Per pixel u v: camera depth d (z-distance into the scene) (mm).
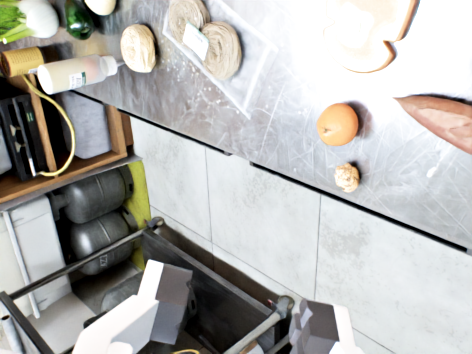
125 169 2753
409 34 558
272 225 1985
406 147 614
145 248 2602
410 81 578
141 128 2504
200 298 2333
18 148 2180
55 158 2531
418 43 554
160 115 1023
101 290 3081
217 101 863
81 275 3191
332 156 711
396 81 592
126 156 2580
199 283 2285
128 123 2556
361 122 651
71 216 2644
